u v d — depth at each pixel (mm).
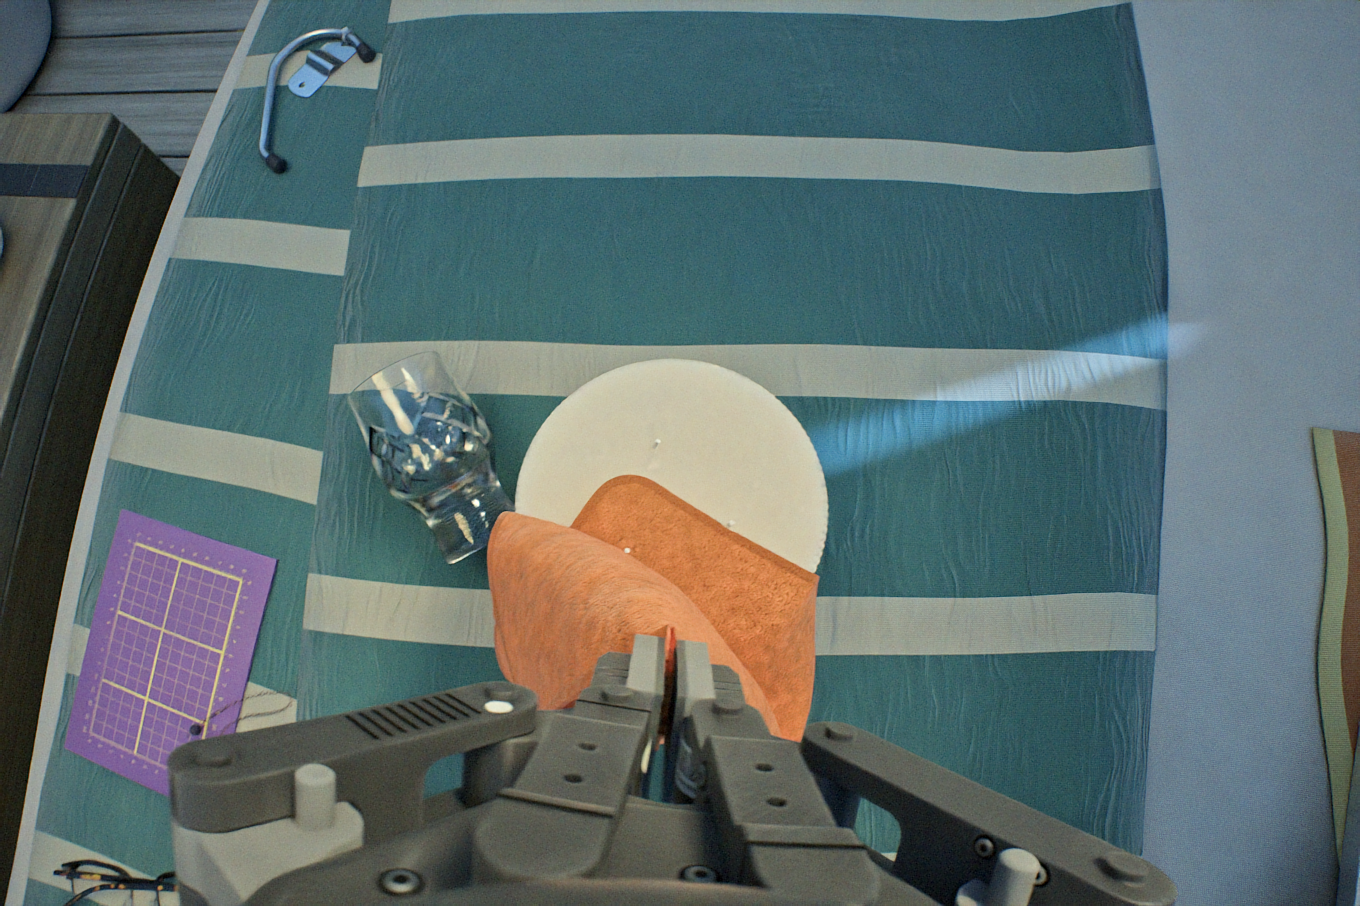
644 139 505
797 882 63
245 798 82
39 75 1286
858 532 443
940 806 92
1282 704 401
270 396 490
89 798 444
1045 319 453
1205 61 496
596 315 482
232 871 74
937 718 416
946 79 500
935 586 432
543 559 277
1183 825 393
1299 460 431
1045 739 393
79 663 463
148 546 472
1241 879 383
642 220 493
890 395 458
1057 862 77
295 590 463
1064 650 399
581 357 477
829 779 108
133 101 1243
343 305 497
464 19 539
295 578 465
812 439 456
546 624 247
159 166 790
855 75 506
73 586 479
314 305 501
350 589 458
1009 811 90
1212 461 436
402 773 99
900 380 459
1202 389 447
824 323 470
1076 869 76
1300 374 443
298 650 455
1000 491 437
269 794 84
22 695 690
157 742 446
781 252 482
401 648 449
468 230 501
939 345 461
